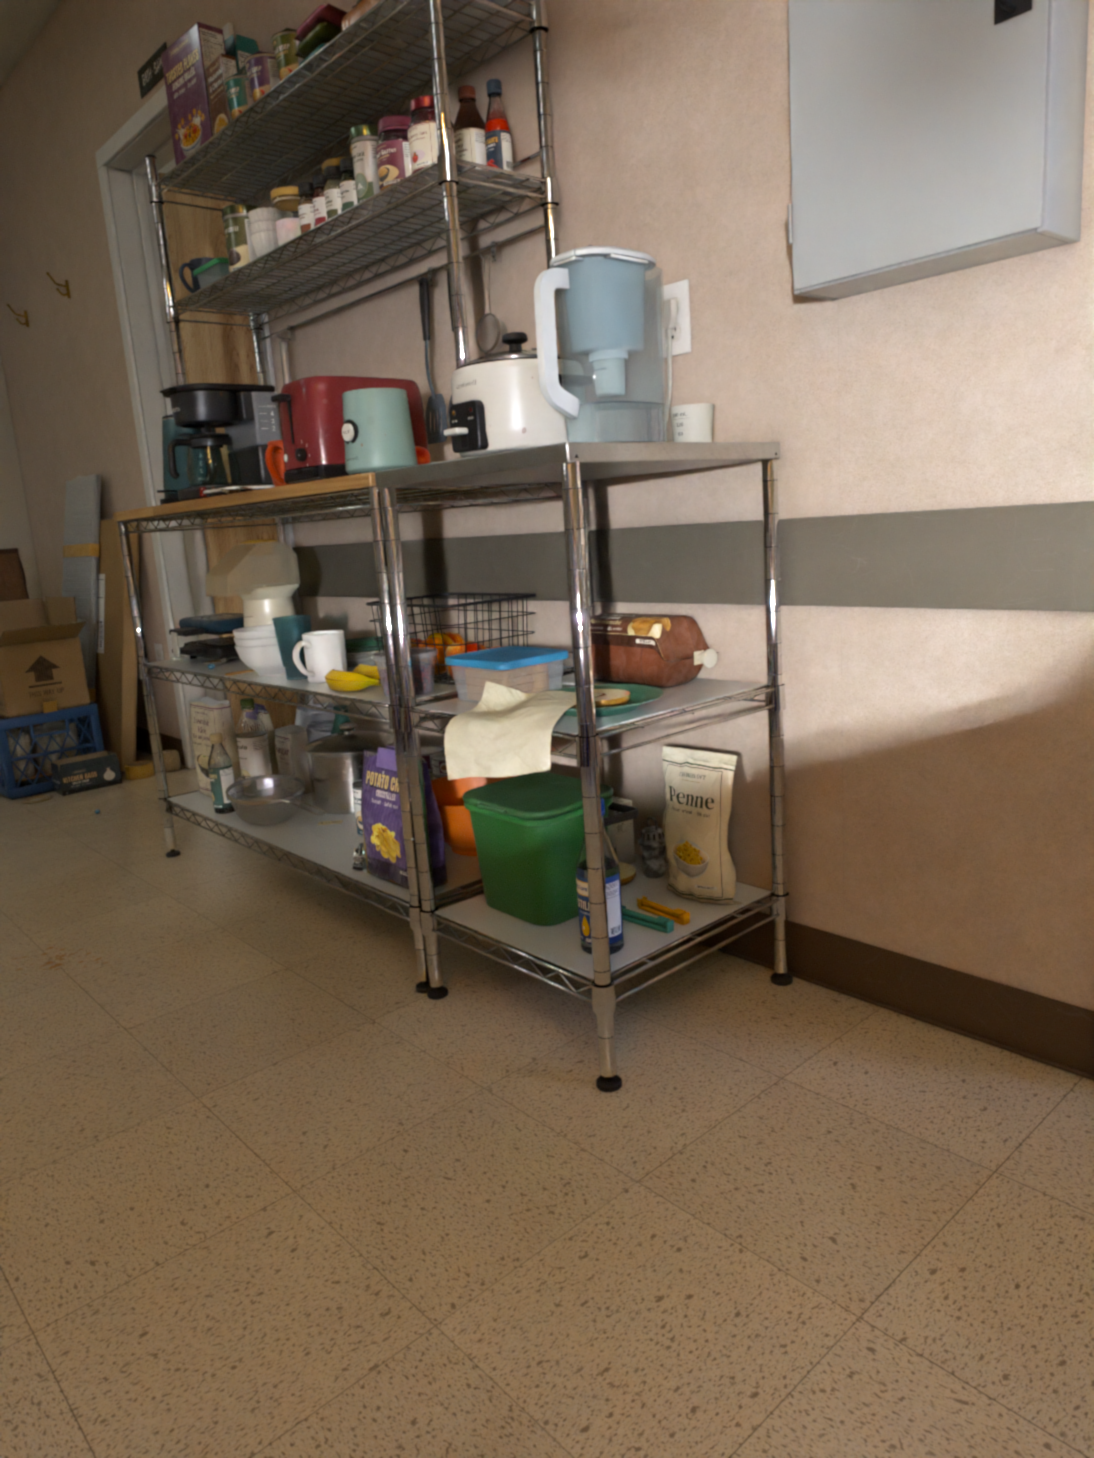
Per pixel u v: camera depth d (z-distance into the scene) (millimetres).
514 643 2117
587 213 1744
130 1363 993
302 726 2556
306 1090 1462
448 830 1907
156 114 2871
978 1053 1436
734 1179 1203
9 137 3854
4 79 3756
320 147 2252
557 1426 891
